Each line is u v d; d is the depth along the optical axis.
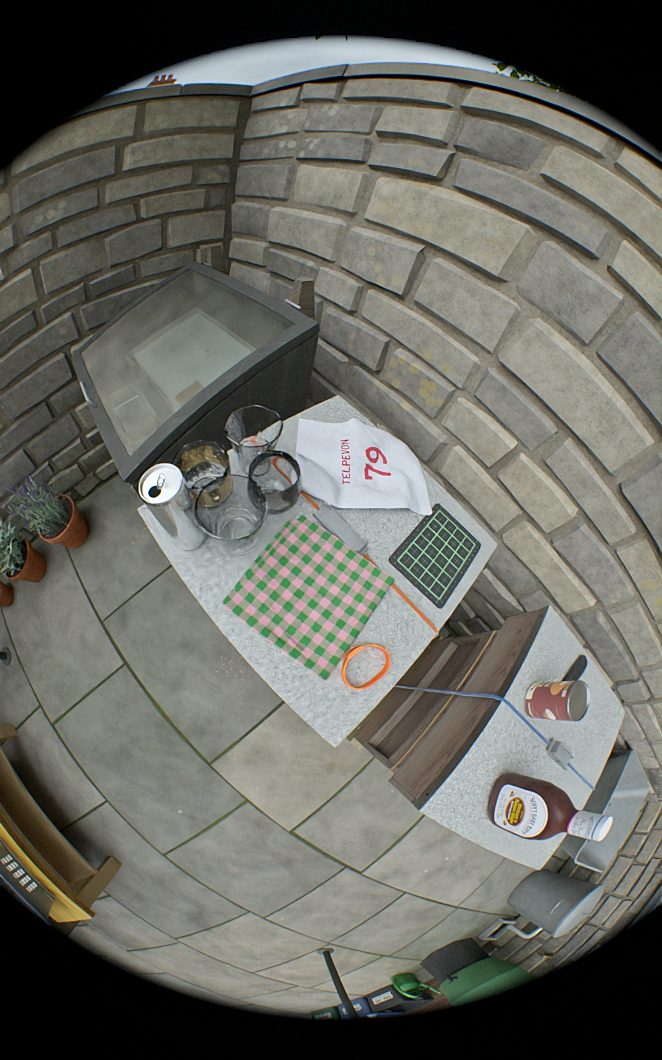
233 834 0.733
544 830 0.200
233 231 0.707
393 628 0.443
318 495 0.481
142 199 0.375
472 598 1.120
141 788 0.725
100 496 1.227
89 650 0.926
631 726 0.648
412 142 0.230
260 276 0.815
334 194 0.434
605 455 0.452
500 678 0.485
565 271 0.290
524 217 0.262
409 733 0.628
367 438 0.570
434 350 0.618
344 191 0.413
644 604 0.520
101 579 1.072
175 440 0.560
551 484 0.607
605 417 0.411
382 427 0.930
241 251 0.760
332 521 0.482
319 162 0.366
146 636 1.036
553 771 0.367
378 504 0.513
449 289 0.484
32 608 0.890
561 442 0.527
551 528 0.656
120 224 0.405
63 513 0.932
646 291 0.194
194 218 0.575
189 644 1.076
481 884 0.682
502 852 0.272
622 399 0.370
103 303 0.618
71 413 0.851
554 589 0.753
